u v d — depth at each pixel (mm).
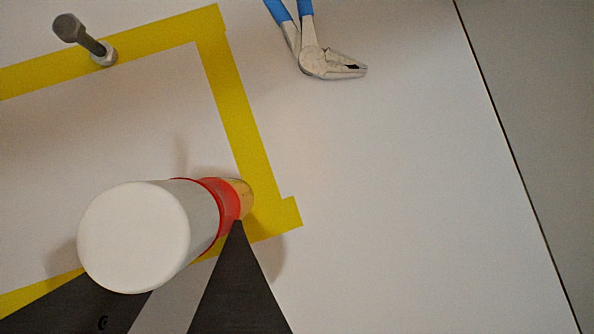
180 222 68
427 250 227
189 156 223
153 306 215
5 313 209
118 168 220
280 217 223
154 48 228
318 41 235
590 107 170
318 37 235
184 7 231
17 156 217
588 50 162
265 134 227
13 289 211
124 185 68
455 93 237
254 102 229
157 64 227
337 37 236
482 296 227
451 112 236
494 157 235
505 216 232
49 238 214
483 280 228
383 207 228
